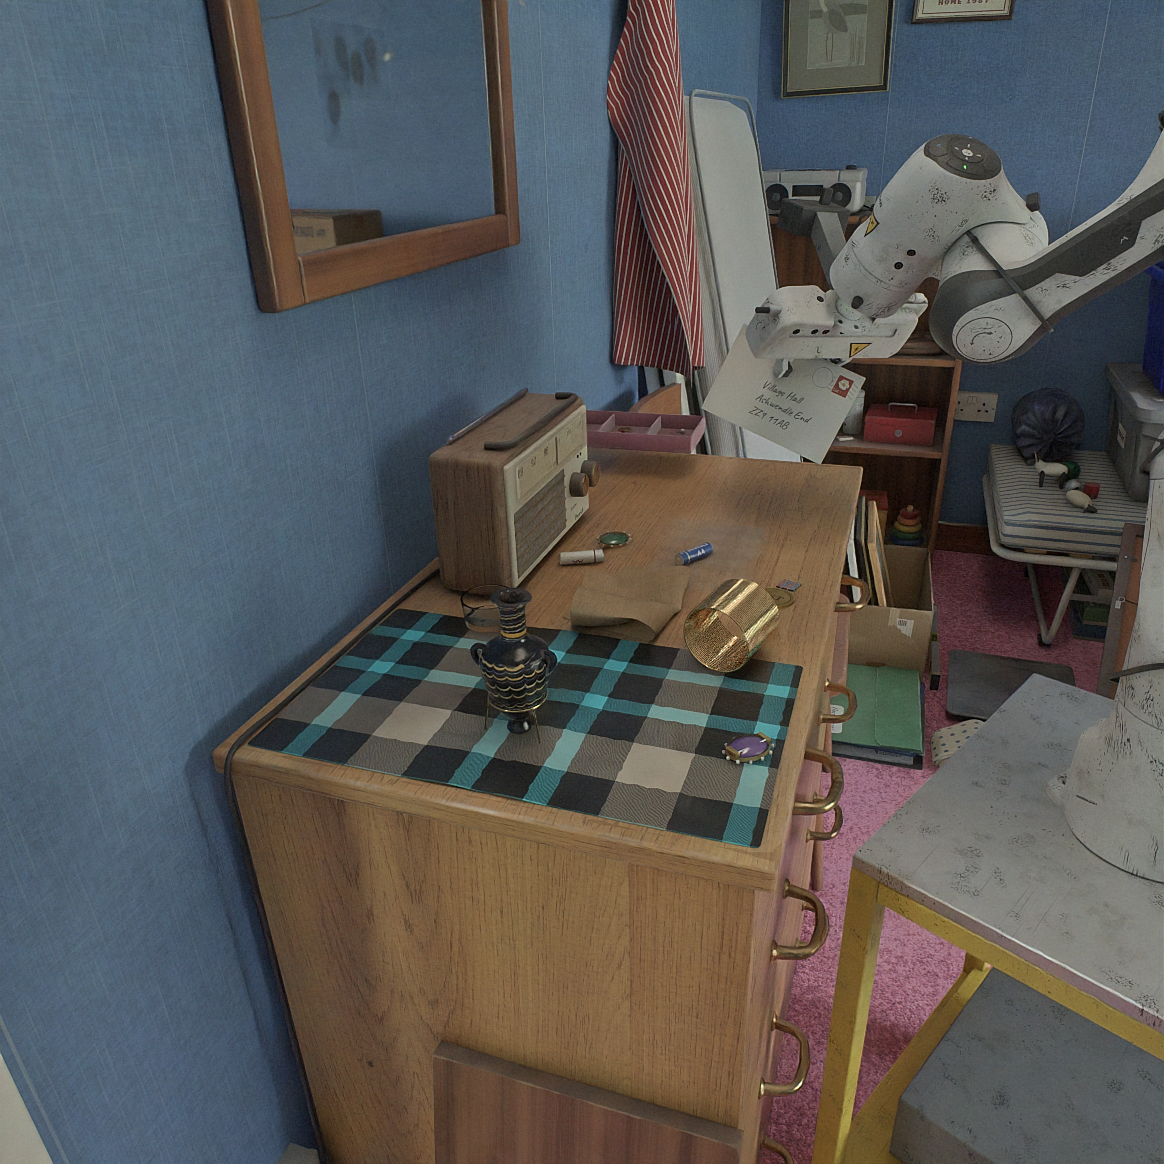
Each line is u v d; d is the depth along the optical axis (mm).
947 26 2490
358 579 947
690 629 826
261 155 703
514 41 1141
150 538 671
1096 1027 1086
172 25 632
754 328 1021
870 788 1995
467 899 722
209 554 732
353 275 838
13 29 524
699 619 838
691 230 1595
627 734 731
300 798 736
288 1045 924
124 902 688
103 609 638
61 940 636
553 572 1013
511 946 729
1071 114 2483
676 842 620
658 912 660
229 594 761
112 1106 700
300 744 734
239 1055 847
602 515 1161
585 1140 767
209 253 693
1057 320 829
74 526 606
